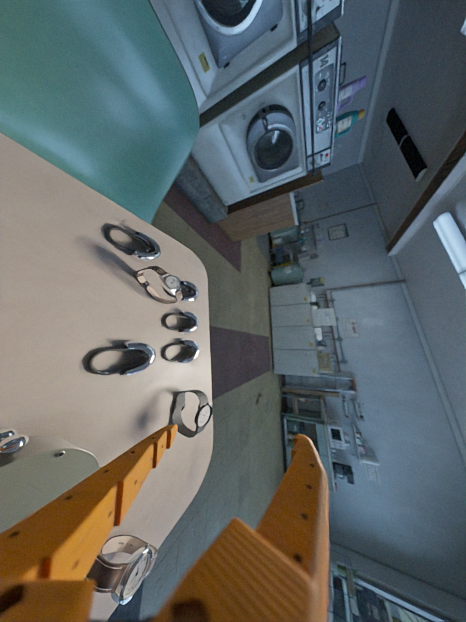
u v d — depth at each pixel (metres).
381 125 3.815
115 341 0.206
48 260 0.162
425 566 2.555
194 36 0.820
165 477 0.241
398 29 2.876
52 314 0.159
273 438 2.995
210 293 1.754
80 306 0.179
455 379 2.761
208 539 1.269
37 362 0.147
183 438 0.280
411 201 3.188
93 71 0.275
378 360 3.543
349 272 4.332
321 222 5.120
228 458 1.649
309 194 5.636
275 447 3.030
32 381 0.143
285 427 3.475
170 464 0.252
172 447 0.259
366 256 4.281
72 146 0.362
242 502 1.774
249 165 1.406
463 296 2.393
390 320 3.669
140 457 0.064
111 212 0.222
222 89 0.984
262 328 3.289
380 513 2.895
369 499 2.996
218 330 1.799
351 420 3.426
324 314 3.973
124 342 0.215
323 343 3.542
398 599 2.384
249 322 2.682
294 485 0.053
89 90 0.294
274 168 1.397
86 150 0.373
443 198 2.474
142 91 0.306
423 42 2.433
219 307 1.884
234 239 2.408
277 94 1.008
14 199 0.147
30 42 0.239
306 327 3.533
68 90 0.289
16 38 0.234
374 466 3.094
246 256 2.990
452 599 2.345
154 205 0.506
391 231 4.056
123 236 0.233
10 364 0.134
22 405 0.137
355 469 3.185
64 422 0.157
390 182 3.792
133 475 0.059
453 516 2.588
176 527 1.042
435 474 2.782
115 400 0.197
